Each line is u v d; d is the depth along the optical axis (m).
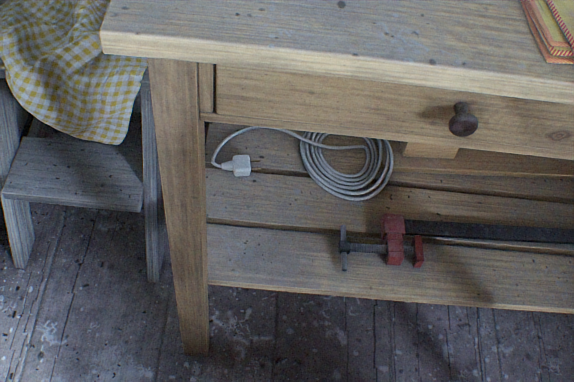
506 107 0.605
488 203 1.152
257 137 1.191
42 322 1.189
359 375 1.190
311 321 1.246
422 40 0.544
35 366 1.138
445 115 0.619
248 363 1.183
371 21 0.552
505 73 0.530
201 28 0.526
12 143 1.124
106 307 1.222
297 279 1.026
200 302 0.987
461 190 1.176
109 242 1.306
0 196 1.266
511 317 1.289
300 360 1.197
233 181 1.128
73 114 1.003
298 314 1.252
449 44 0.544
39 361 1.144
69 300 1.222
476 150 1.206
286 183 1.136
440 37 0.549
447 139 0.654
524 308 1.042
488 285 1.051
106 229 1.323
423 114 0.620
